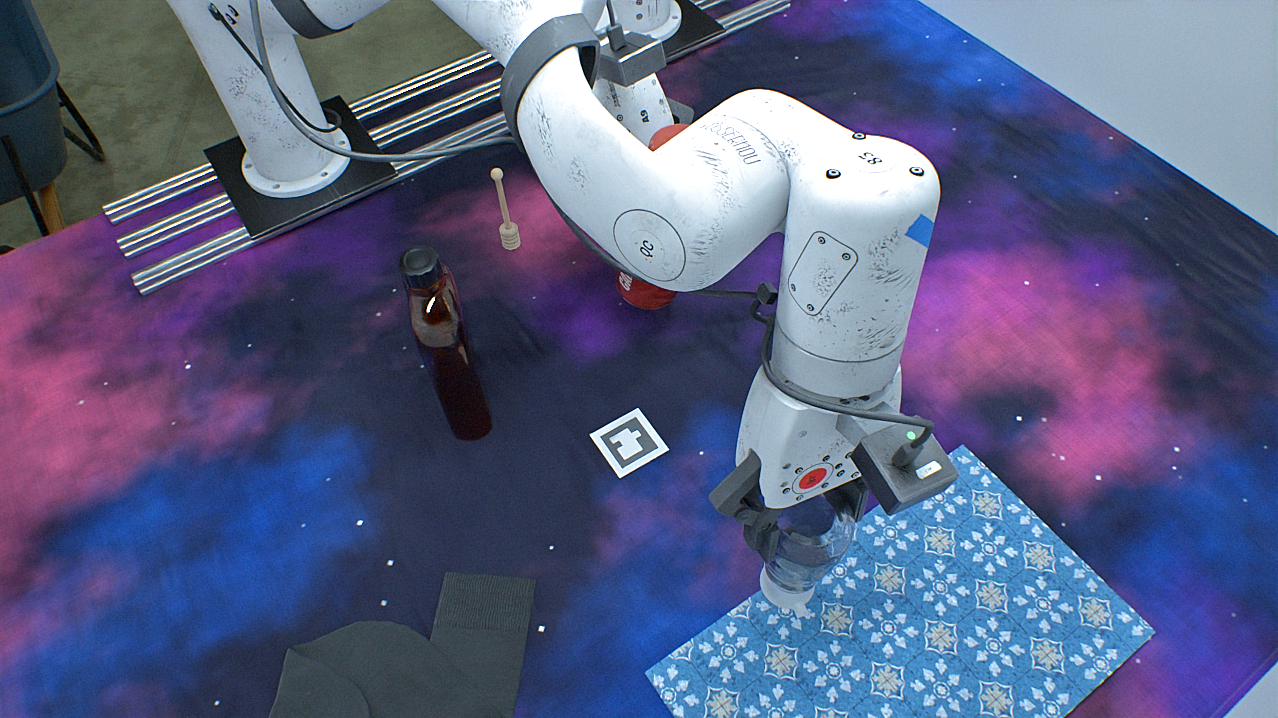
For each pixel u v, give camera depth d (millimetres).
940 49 1156
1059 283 911
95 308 914
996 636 690
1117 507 758
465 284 924
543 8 447
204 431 821
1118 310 888
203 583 731
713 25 1152
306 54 2684
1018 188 996
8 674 688
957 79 1117
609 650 693
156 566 741
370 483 785
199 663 691
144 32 2777
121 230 983
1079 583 714
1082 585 713
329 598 722
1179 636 690
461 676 678
